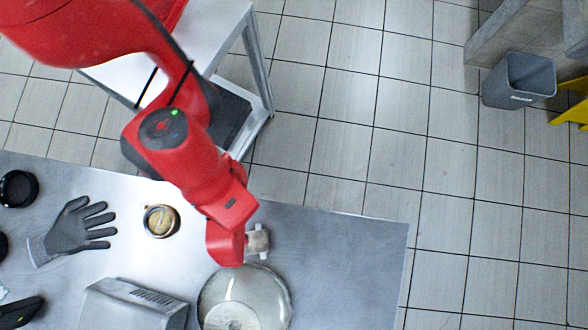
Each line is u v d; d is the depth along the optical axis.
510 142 1.708
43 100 1.766
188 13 0.831
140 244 0.736
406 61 1.801
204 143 0.429
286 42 1.824
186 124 0.406
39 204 0.754
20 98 1.772
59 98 1.768
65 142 1.715
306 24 1.847
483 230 1.616
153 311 0.578
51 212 0.750
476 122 1.731
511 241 1.603
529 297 1.544
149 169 0.451
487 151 1.699
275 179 1.673
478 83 1.777
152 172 0.457
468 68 1.795
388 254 0.732
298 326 0.701
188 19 0.827
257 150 1.702
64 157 1.698
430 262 1.587
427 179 1.671
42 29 0.268
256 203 0.493
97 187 0.763
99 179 0.767
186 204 0.755
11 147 1.710
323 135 1.717
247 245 0.737
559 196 1.647
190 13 0.831
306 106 1.748
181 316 0.650
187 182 0.435
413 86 1.771
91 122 1.737
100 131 1.726
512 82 1.755
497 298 1.546
